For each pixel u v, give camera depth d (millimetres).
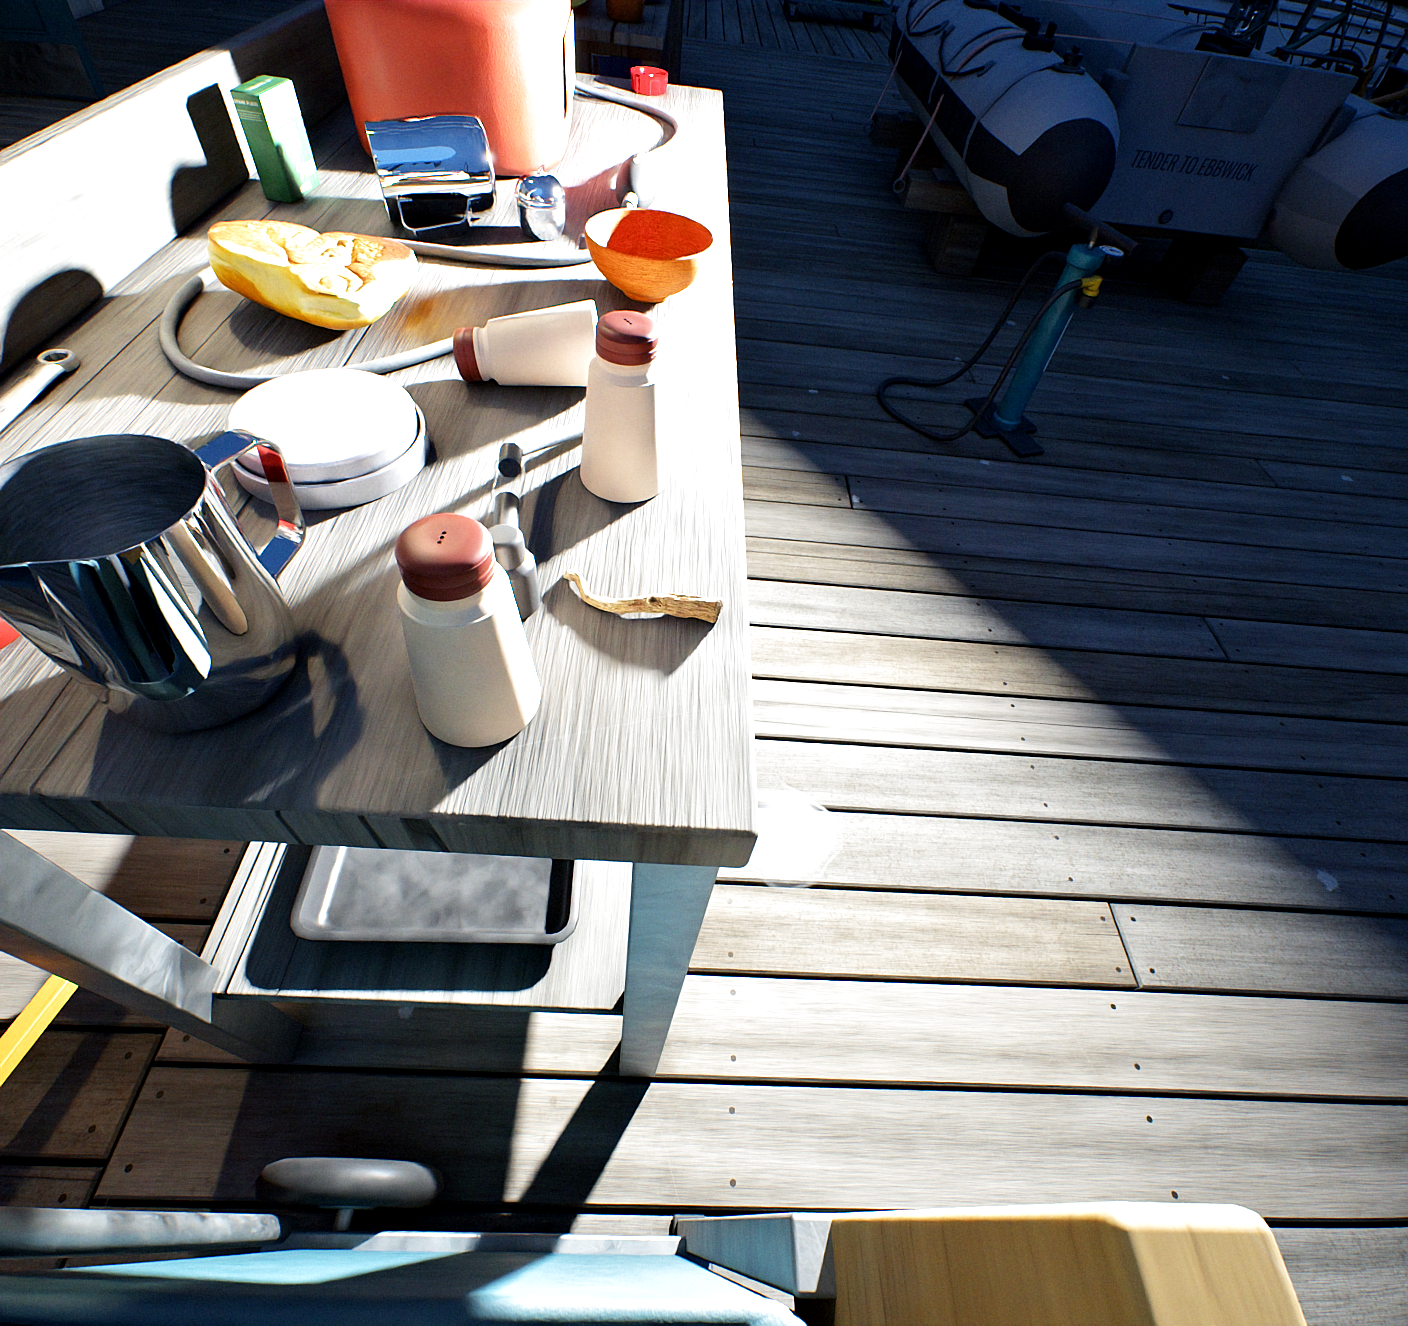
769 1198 891
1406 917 1248
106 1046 926
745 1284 837
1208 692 1517
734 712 375
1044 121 2001
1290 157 2256
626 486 465
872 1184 910
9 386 494
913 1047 1018
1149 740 1418
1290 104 2149
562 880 850
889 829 1236
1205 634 1634
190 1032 775
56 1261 794
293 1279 361
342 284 537
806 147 3772
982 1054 1020
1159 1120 988
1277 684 1553
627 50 2245
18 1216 402
